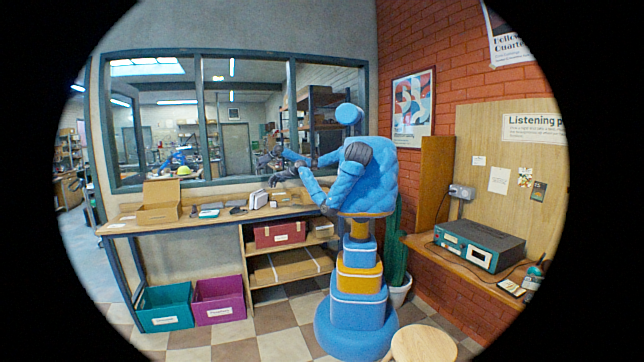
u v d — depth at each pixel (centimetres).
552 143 79.8
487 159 112.0
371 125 202.6
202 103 153.7
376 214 106.1
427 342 86.9
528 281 70.8
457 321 134.8
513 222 100.5
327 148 249.1
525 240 89.2
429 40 138.1
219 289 174.5
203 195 166.1
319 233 167.7
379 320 122.3
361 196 104.3
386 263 161.0
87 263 212.1
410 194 174.2
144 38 132.5
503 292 73.1
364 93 194.5
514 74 92.9
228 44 152.0
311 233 176.5
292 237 159.0
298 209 150.6
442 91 136.2
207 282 170.4
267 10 155.5
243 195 174.3
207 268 176.9
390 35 172.5
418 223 130.6
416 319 148.1
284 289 190.0
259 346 130.8
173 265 167.2
